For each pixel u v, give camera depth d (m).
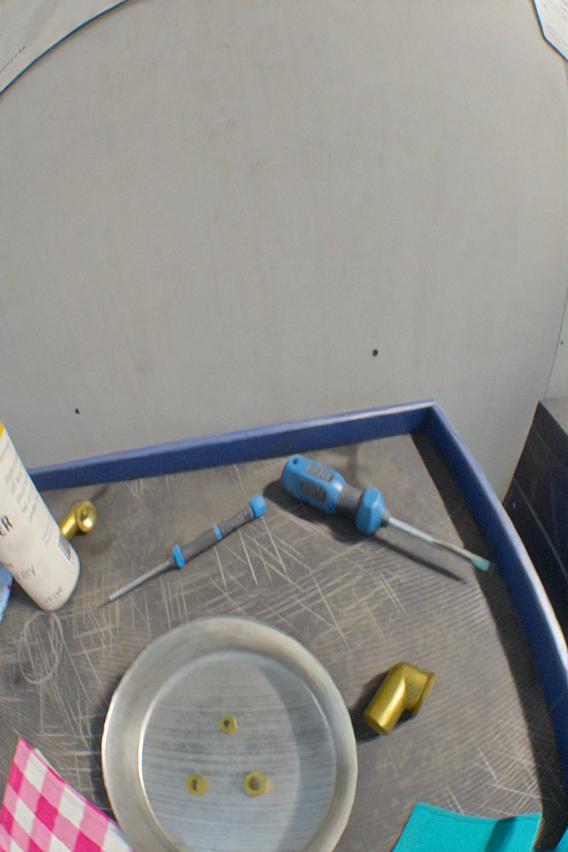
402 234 0.267
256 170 0.232
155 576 0.236
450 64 0.156
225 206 0.247
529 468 0.343
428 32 0.138
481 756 0.102
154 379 0.333
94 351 0.305
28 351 0.289
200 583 0.229
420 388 0.366
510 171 0.212
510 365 0.353
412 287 0.297
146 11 0.121
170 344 0.314
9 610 0.201
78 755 0.122
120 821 0.075
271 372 0.342
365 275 0.290
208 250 0.268
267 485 0.297
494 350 0.340
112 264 0.260
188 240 0.260
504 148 0.198
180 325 0.304
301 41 0.162
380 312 0.312
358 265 0.285
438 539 0.206
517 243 0.259
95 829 0.083
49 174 0.192
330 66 0.177
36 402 0.327
